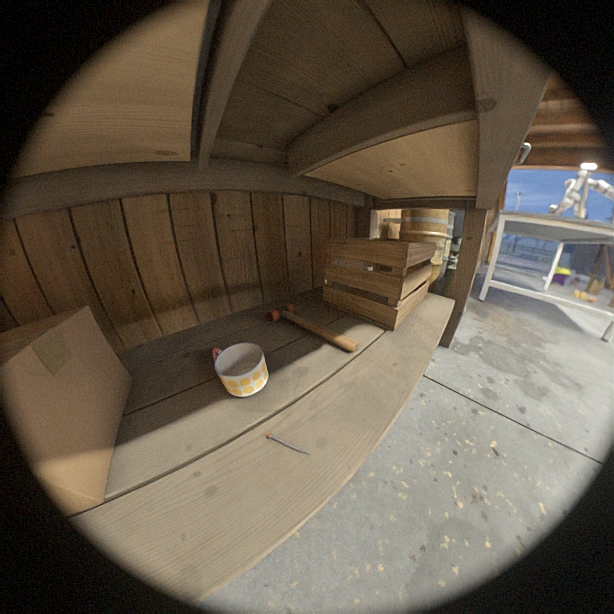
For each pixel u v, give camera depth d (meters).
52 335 0.092
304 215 0.712
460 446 0.301
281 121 0.249
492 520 0.128
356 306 0.515
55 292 0.205
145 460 0.126
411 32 0.065
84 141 0.077
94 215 0.239
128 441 0.140
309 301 0.654
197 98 0.109
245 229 0.563
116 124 0.082
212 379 0.294
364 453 0.168
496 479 0.195
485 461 0.242
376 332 0.436
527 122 0.065
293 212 0.670
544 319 0.799
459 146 0.175
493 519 0.128
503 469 0.207
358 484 0.271
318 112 0.227
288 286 0.785
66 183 0.143
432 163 0.257
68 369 0.104
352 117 0.203
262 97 0.177
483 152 0.141
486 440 0.289
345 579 0.106
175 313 0.474
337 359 0.347
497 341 0.682
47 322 0.106
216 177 0.375
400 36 0.072
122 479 0.094
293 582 0.103
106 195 0.214
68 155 0.078
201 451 0.159
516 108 0.058
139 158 0.157
